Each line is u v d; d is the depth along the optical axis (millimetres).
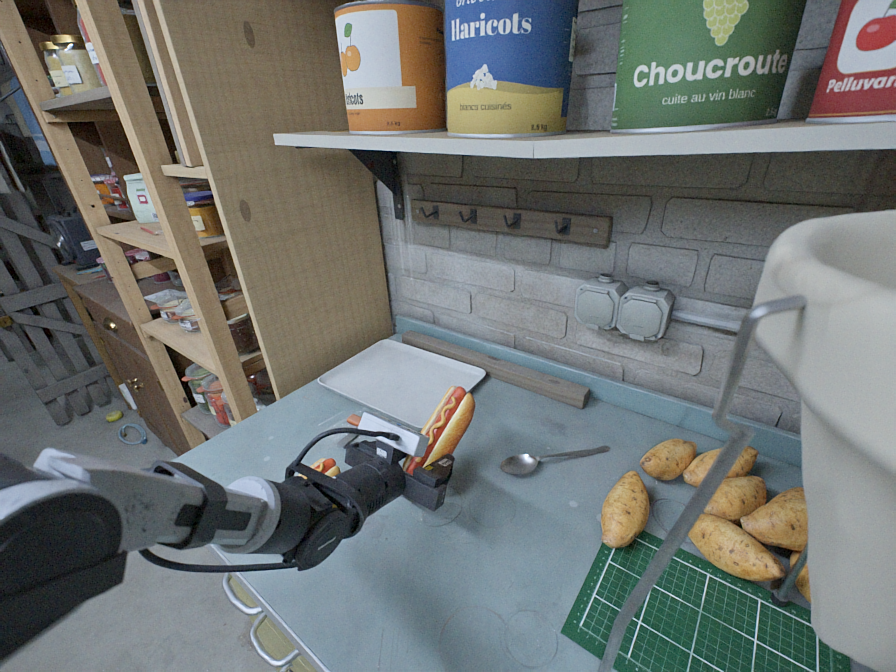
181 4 580
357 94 585
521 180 736
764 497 538
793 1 337
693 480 578
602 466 644
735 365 184
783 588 442
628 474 564
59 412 2186
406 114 586
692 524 232
